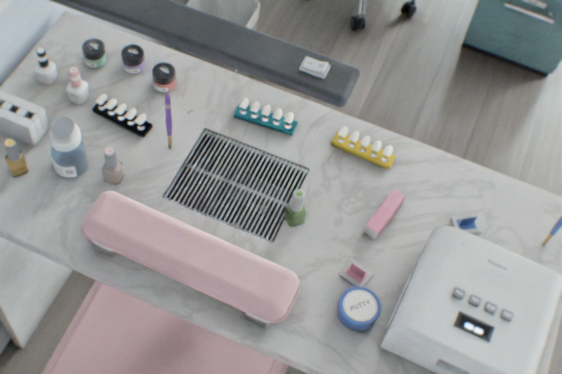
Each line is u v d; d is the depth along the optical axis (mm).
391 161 1401
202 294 1242
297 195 1264
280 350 1198
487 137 2444
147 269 1260
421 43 2655
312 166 1396
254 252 1291
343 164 1403
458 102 2517
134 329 1510
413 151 1430
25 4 1470
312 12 2702
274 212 1337
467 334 1115
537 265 1187
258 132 1430
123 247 1209
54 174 1349
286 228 1321
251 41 911
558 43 2402
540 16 2312
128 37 1541
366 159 1408
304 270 1278
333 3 2735
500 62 2632
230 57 898
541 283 1170
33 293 1891
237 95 1476
